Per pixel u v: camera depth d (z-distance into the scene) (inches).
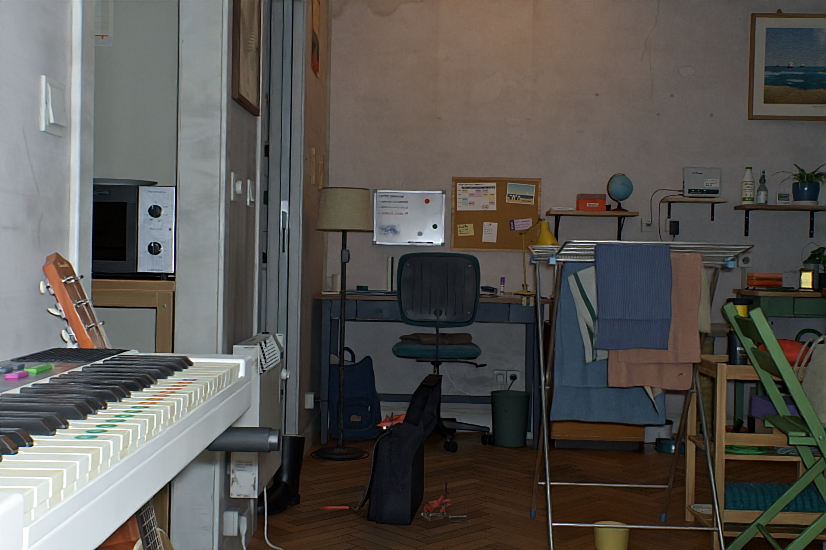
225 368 45.86
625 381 114.98
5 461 25.16
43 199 58.81
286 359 172.65
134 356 46.51
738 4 210.72
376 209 212.40
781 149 210.93
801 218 211.04
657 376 115.12
